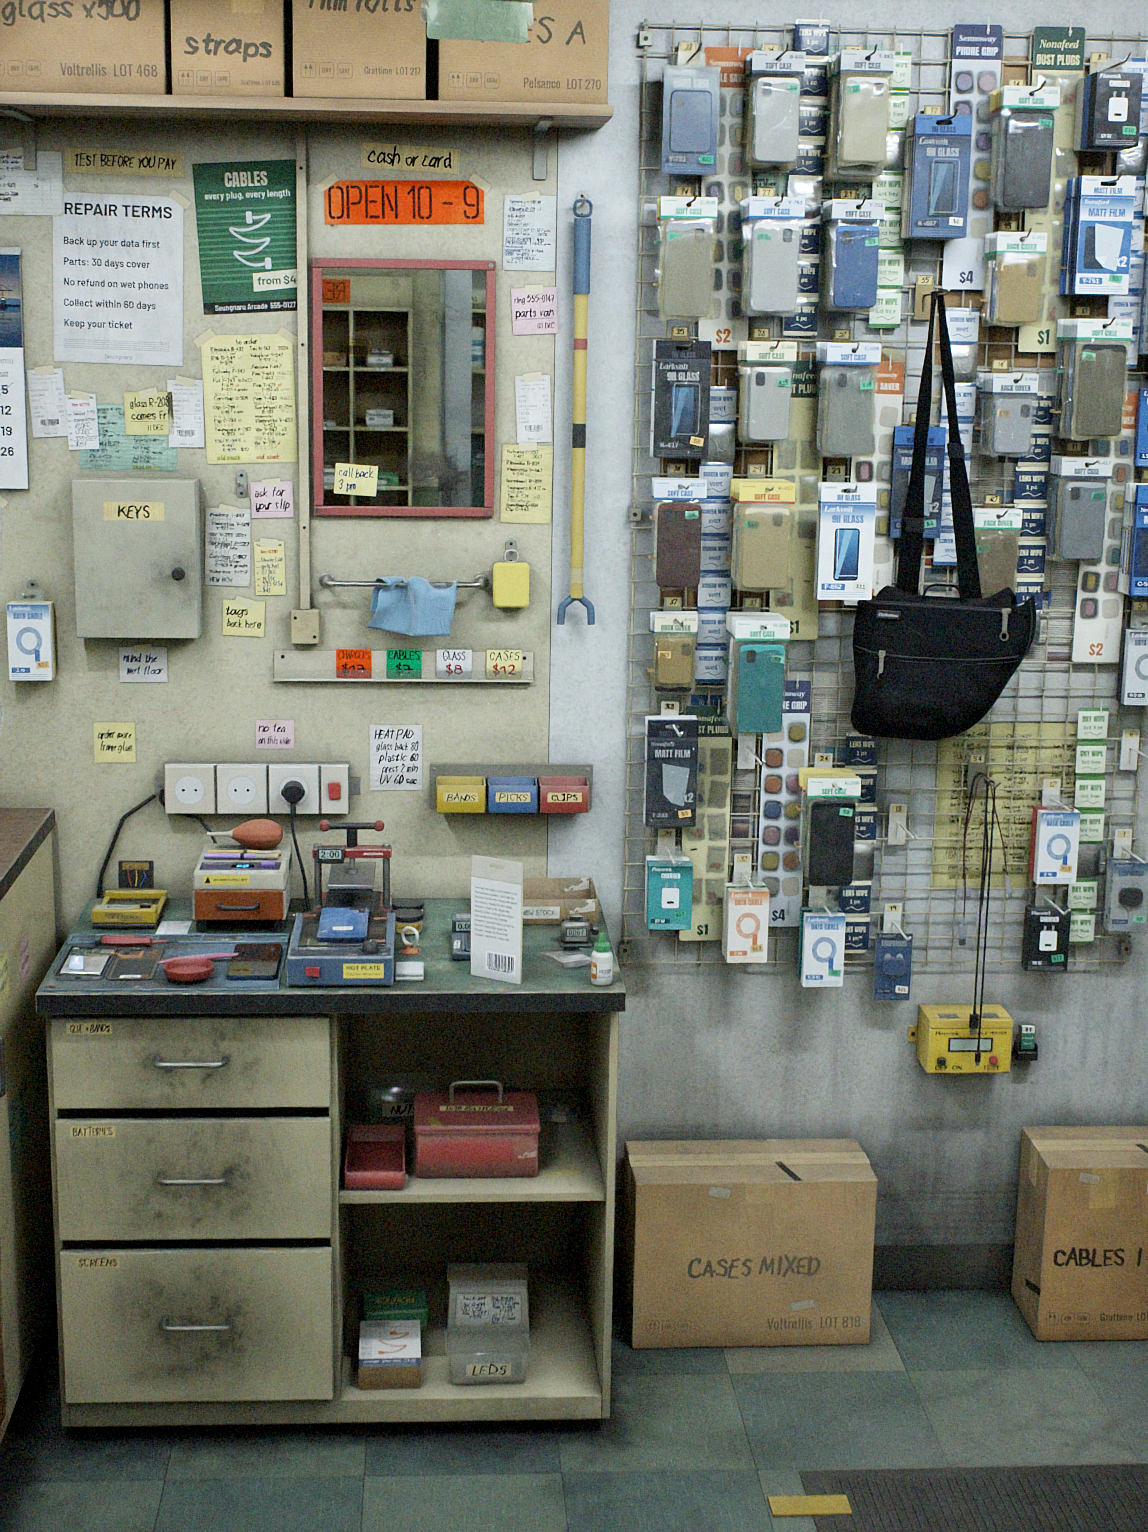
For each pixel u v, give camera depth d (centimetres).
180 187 343.7
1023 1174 384.8
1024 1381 360.2
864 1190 365.9
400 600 356.7
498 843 370.4
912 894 377.0
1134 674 362.8
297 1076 322.9
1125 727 372.9
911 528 356.1
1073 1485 327.8
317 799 363.0
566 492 358.1
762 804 369.6
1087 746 370.6
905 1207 389.9
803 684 365.4
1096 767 371.4
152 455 352.5
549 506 358.2
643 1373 361.0
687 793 362.2
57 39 318.6
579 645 363.8
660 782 361.5
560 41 323.1
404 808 368.0
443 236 347.9
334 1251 331.2
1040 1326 373.7
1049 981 382.1
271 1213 327.4
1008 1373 362.8
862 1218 367.2
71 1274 327.6
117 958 331.2
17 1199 333.0
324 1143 325.5
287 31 325.2
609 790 369.6
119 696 360.8
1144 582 357.6
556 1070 376.4
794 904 373.8
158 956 332.6
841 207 339.2
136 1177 324.8
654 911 363.7
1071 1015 383.8
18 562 355.0
